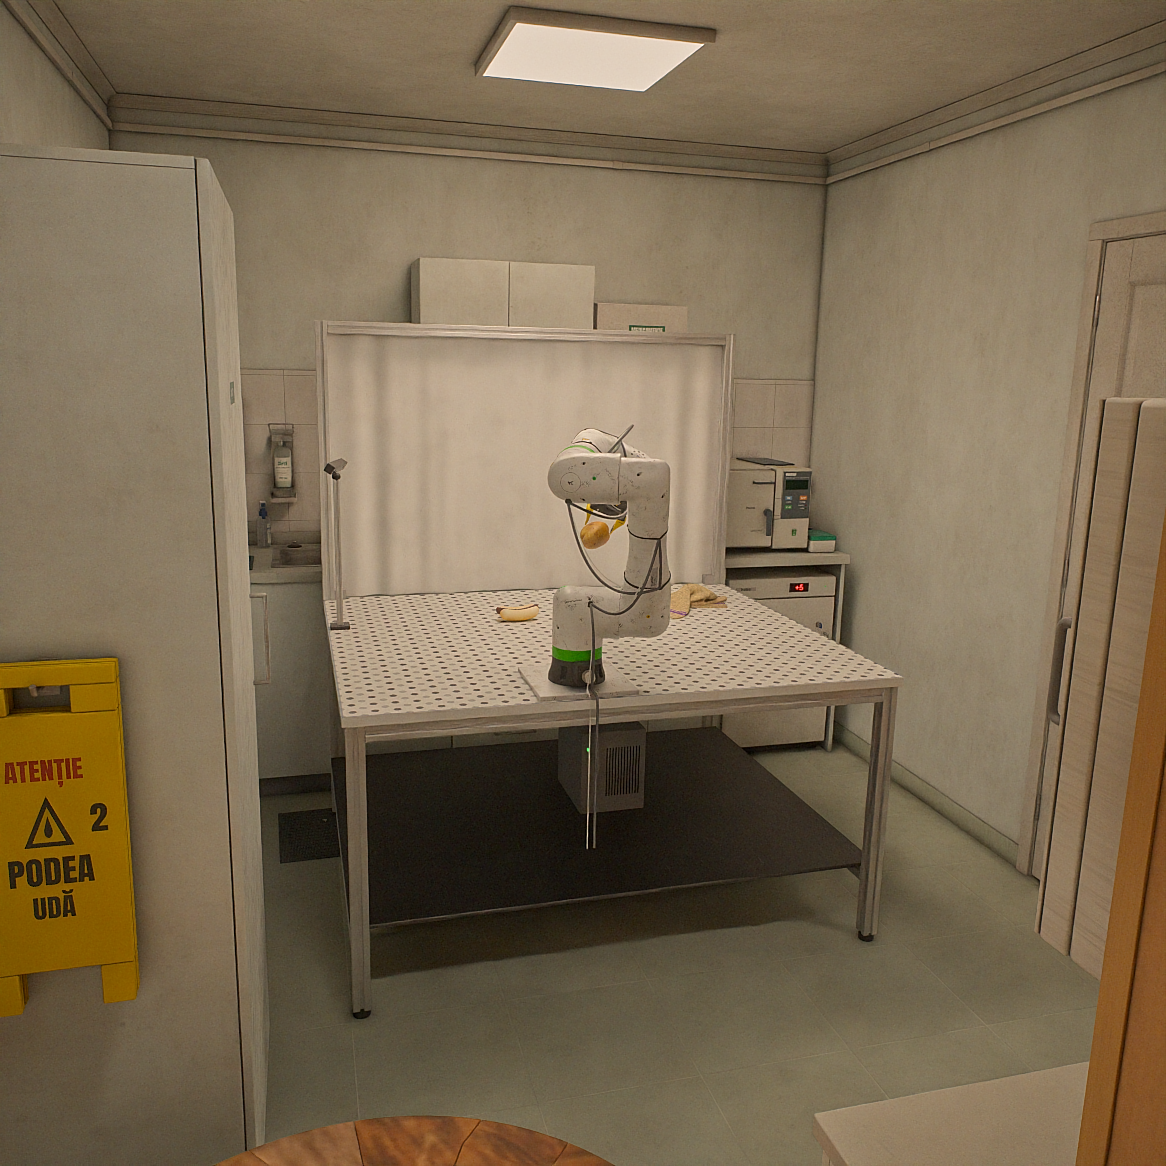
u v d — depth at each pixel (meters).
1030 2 2.658
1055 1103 1.234
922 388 3.963
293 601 3.765
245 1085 1.854
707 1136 2.251
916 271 3.976
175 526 1.629
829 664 2.979
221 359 1.671
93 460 1.578
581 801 3.301
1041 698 3.354
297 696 3.840
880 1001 2.749
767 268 4.627
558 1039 2.564
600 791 3.313
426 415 3.652
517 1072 2.441
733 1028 2.622
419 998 2.716
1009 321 3.465
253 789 2.155
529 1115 2.302
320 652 3.830
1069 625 0.793
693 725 4.313
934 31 2.899
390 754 3.776
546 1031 2.594
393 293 4.217
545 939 3.009
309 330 4.159
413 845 3.069
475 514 3.781
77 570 1.604
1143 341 2.926
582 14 2.821
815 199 4.622
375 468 3.651
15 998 1.635
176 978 1.778
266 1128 2.245
